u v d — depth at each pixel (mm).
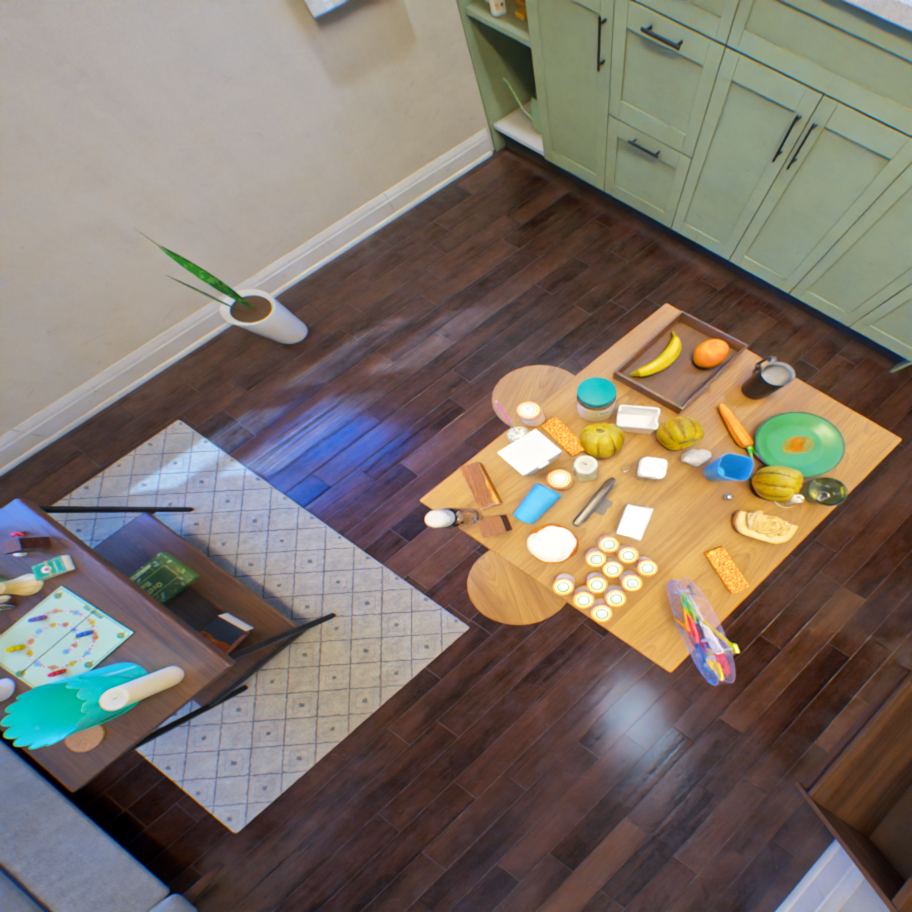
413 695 1265
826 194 1106
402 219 1653
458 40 1319
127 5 846
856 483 671
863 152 970
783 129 1026
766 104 998
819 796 1167
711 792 1224
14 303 1085
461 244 1633
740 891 1170
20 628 885
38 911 878
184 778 1197
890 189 1001
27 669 868
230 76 1029
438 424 1462
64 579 913
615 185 1519
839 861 1156
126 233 1129
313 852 1168
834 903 1089
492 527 593
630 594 624
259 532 1359
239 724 1232
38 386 1272
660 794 1220
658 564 635
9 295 1066
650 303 1591
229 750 1216
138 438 1427
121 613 900
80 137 940
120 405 1452
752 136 1084
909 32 755
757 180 1184
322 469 1417
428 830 1186
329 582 1329
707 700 1280
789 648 1319
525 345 1539
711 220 1409
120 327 1299
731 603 625
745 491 664
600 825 1198
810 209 1169
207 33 949
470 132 1602
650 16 971
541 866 1173
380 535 1371
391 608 1315
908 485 1450
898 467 1464
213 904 1136
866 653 1321
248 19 975
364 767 1218
